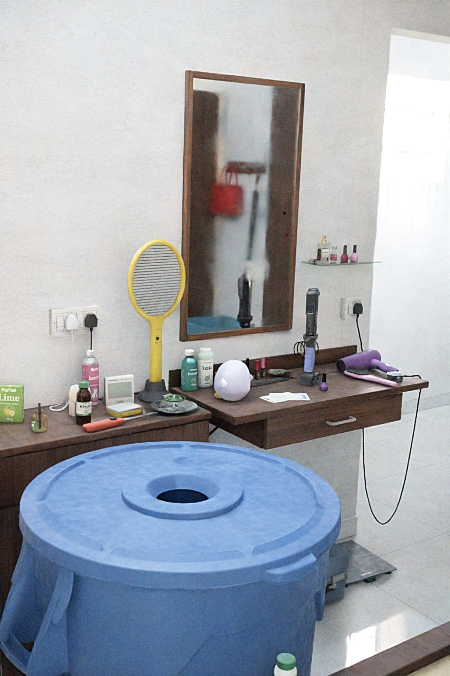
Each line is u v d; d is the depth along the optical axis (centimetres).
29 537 159.2
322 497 177.8
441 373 547.1
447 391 554.6
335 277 319.0
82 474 186.3
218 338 291.1
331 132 303.6
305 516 168.3
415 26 318.2
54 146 241.8
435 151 513.4
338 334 326.0
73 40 239.1
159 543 154.1
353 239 320.8
